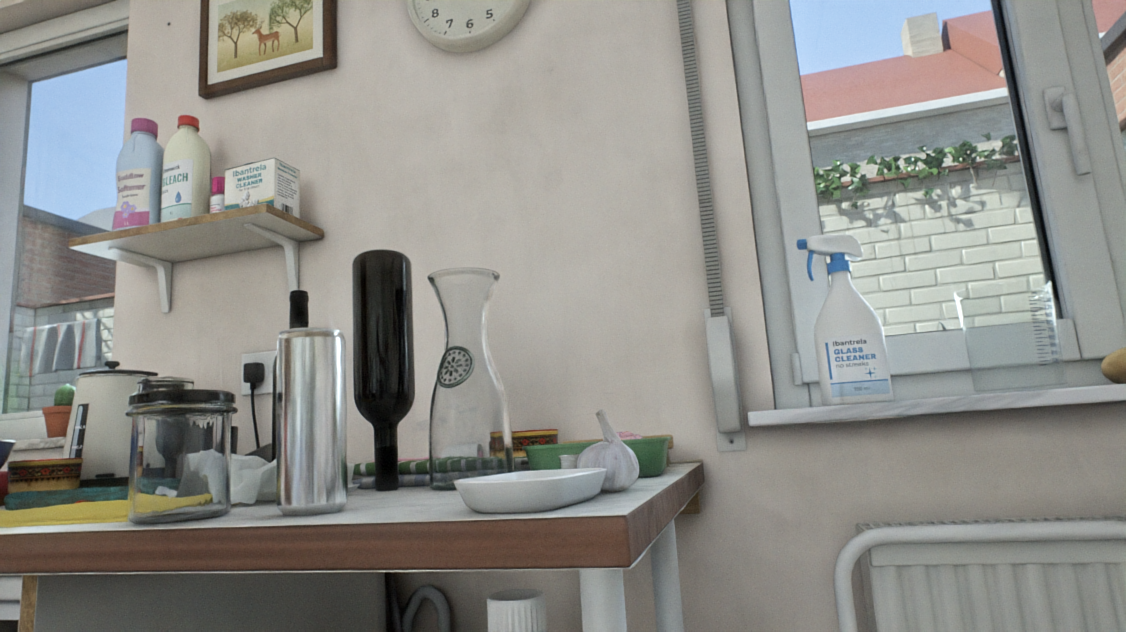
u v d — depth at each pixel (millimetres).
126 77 1562
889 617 869
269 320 1346
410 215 1293
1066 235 1020
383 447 829
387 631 1177
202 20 1491
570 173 1213
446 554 447
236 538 493
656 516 535
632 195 1175
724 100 1155
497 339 1204
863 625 975
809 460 1030
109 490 868
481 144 1273
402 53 1356
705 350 1099
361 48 1386
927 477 982
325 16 1396
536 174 1232
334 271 1321
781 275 1152
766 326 1146
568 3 1268
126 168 1355
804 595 1003
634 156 1185
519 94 1267
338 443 566
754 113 1208
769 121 1174
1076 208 1022
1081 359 999
